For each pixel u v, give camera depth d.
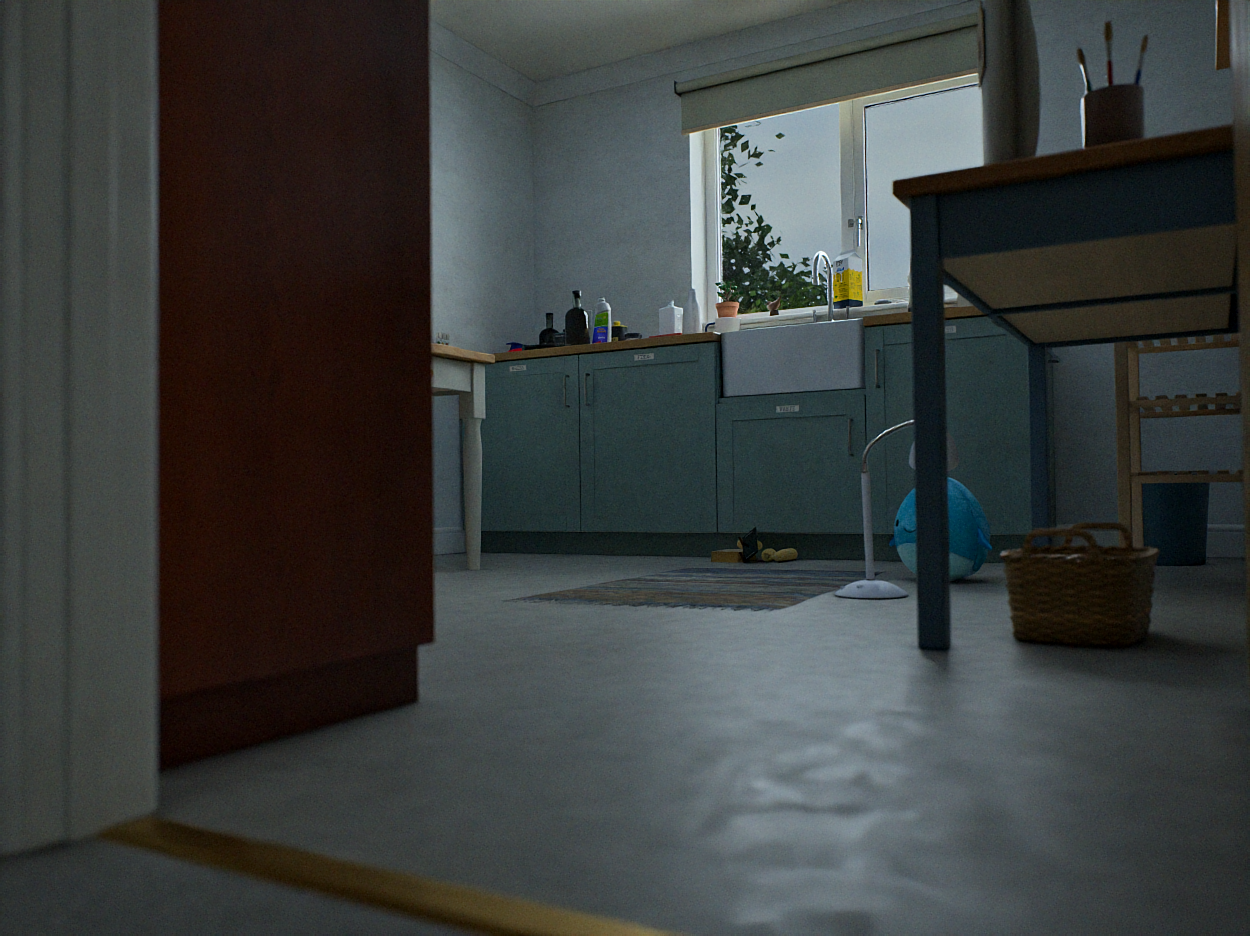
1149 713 1.153
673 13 4.465
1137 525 3.147
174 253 0.974
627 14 4.469
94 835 0.774
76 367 0.770
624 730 1.102
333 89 1.158
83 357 0.775
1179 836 0.744
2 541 0.741
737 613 2.172
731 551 3.831
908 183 1.649
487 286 4.933
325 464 1.134
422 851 0.733
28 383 0.751
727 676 1.422
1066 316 2.288
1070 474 3.992
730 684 1.361
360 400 1.183
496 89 5.034
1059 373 4.017
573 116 5.172
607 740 1.058
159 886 0.672
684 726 1.118
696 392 4.116
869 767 0.941
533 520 4.498
